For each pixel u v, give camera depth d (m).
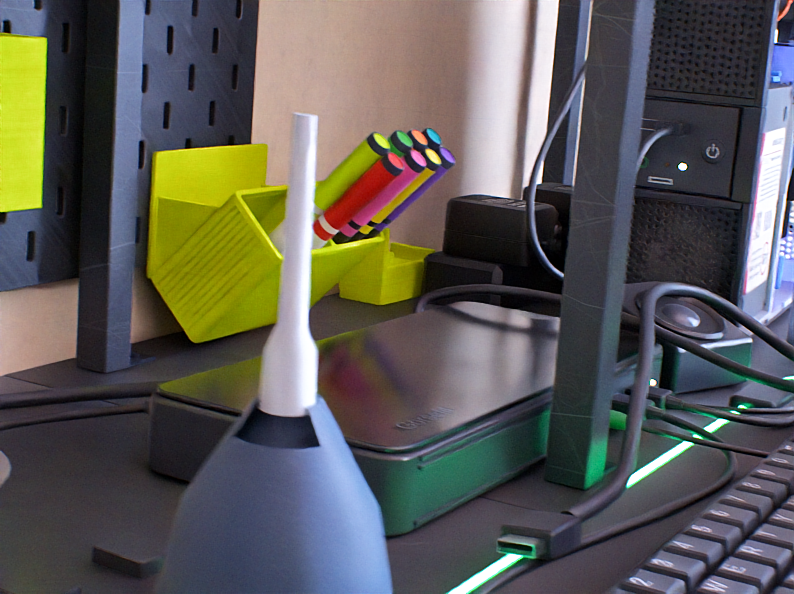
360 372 0.649
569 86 1.197
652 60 0.867
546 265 0.780
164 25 0.788
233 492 0.346
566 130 1.203
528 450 0.636
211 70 0.829
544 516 0.538
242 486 0.345
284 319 0.351
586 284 0.613
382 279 0.965
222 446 0.356
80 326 0.754
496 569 0.521
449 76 1.098
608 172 0.602
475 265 0.968
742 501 0.512
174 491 0.588
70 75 0.732
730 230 0.860
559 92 1.202
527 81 1.215
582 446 0.624
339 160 0.985
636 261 0.889
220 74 0.837
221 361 0.795
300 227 0.347
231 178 0.856
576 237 0.613
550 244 0.970
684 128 0.852
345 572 0.346
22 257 0.724
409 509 0.553
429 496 0.564
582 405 0.622
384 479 0.546
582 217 0.610
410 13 1.034
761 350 0.923
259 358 0.659
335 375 0.640
